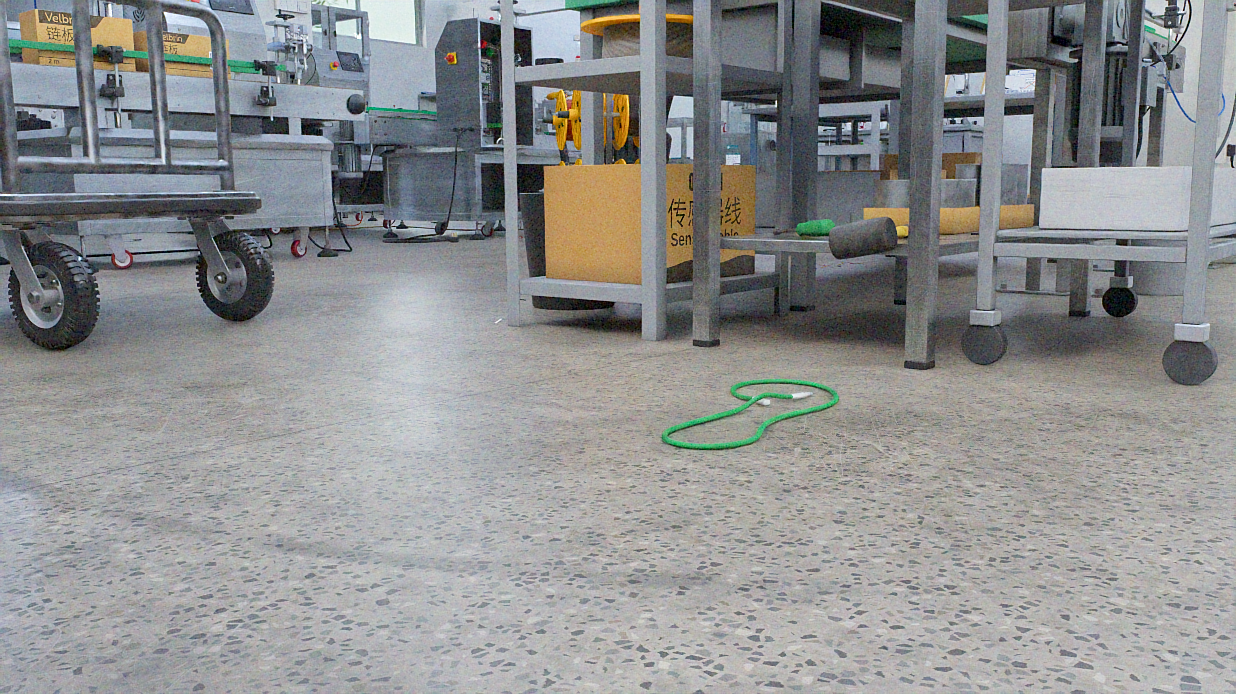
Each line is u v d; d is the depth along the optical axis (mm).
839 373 1715
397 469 1152
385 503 1029
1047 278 3381
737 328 2262
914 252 1724
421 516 987
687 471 1135
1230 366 1752
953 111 7655
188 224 4198
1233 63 3831
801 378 1674
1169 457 1177
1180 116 3956
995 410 1427
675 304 2726
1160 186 1684
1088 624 735
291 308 2703
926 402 1483
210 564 865
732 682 653
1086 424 1341
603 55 2288
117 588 815
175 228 4158
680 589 804
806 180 2505
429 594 798
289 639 720
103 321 2466
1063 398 1503
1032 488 1062
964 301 2743
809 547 895
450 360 1873
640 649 701
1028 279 2930
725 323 2345
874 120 5388
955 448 1225
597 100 2886
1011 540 908
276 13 7682
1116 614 751
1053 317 2405
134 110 4167
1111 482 1081
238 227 4367
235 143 4311
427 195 6258
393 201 6419
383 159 6417
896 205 2131
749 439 1248
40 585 822
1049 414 1400
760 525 954
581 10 2860
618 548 896
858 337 2115
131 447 1260
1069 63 2711
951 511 990
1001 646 701
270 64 4428
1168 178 1675
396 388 1617
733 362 1829
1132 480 1088
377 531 945
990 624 736
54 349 2039
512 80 2234
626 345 2033
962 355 1885
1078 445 1234
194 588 814
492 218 6170
